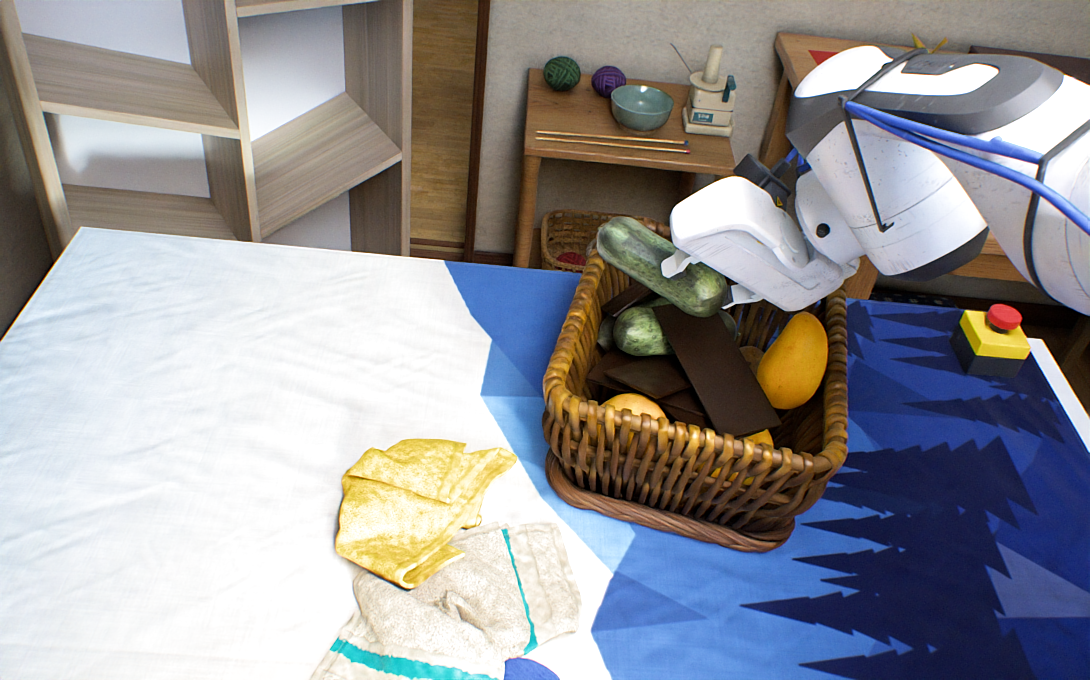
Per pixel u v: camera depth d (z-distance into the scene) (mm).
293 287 1216
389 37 1851
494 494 992
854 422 1140
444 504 948
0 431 982
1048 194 460
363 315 1189
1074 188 456
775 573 955
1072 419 1195
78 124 1851
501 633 826
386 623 823
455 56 3611
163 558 888
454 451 999
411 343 1159
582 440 905
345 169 1956
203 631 836
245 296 1191
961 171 536
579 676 844
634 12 2118
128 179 1974
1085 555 1020
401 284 1246
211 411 1037
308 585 884
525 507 984
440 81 3435
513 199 2434
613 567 938
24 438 979
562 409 894
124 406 1028
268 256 1259
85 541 893
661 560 952
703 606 915
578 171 2380
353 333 1161
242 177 1809
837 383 939
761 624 907
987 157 511
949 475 1090
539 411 1094
